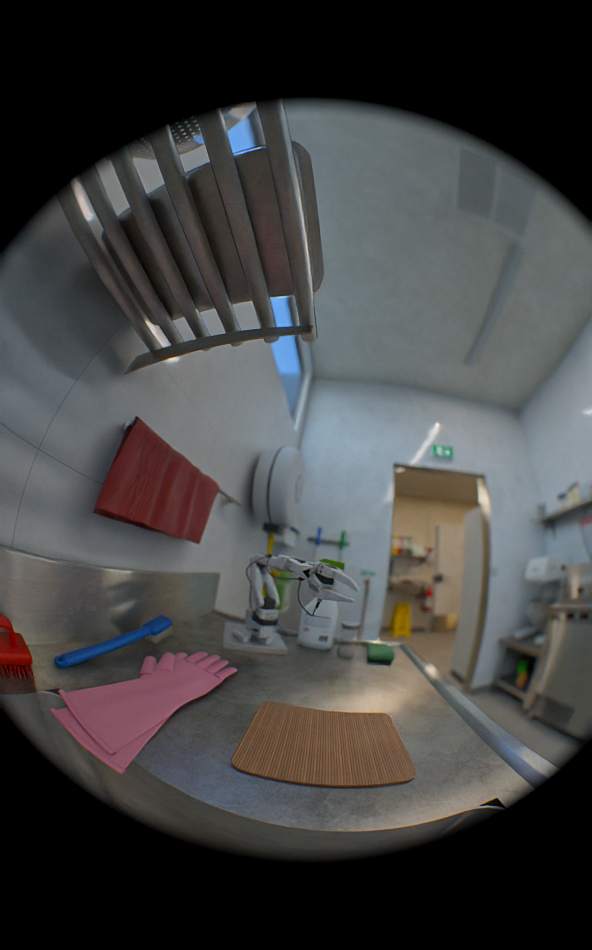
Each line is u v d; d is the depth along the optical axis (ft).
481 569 5.086
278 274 0.666
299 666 1.281
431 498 13.112
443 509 12.755
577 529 3.029
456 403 6.518
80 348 0.623
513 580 4.178
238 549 3.057
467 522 6.470
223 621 1.940
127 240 0.346
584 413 2.775
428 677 1.047
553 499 4.229
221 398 2.219
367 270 3.560
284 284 0.712
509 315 3.186
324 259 3.465
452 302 3.658
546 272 1.457
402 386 6.969
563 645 1.433
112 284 0.519
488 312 3.443
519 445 5.645
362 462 6.052
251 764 0.313
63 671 0.294
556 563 3.049
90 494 0.883
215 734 0.440
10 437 0.344
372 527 5.360
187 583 1.728
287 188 0.273
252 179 0.247
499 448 5.708
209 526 2.273
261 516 3.197
